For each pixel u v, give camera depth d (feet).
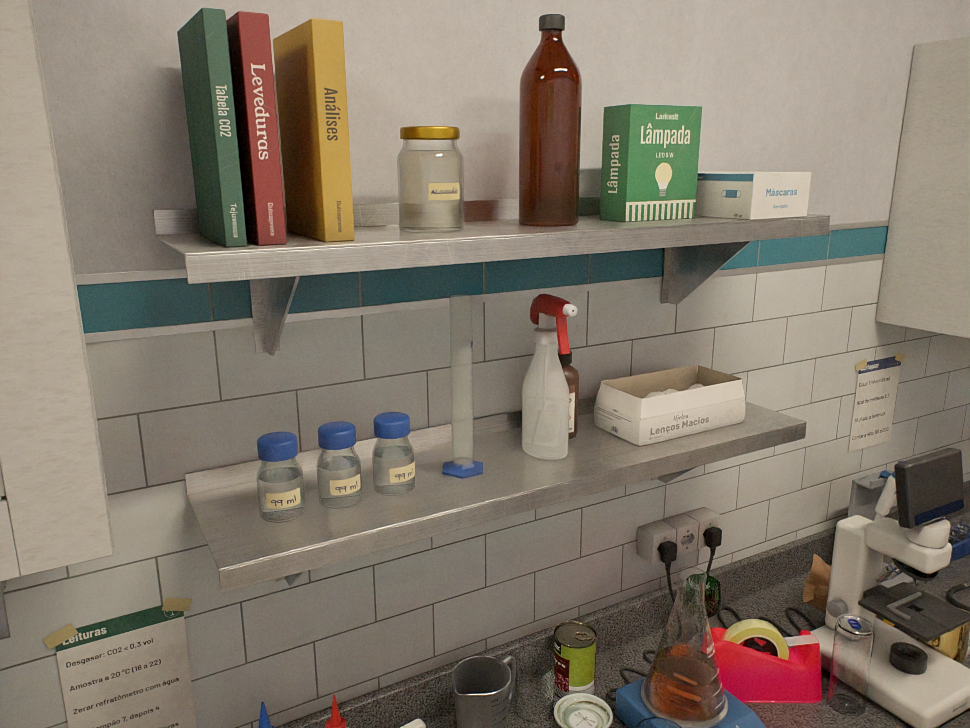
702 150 4.305
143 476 3.189
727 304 4.685
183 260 3.076
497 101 3.606
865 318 5.401
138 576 3.274
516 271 3.872
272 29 3.048
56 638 3.158
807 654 4.261
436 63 3.415
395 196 3.459
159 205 2.988
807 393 5.271
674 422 3.882
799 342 5.105
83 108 2.795
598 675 4.513
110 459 3.110
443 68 3.437
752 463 5.149
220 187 2.495
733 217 3.681
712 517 4.845
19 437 2.049
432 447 3.806
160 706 3.446
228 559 2.746
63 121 2.774
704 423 3.996
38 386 2.043
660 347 4.489
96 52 2.777
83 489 2.156
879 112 4.973
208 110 2.479
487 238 2.916
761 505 5.298
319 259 2.608
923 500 4.009
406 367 3.683
